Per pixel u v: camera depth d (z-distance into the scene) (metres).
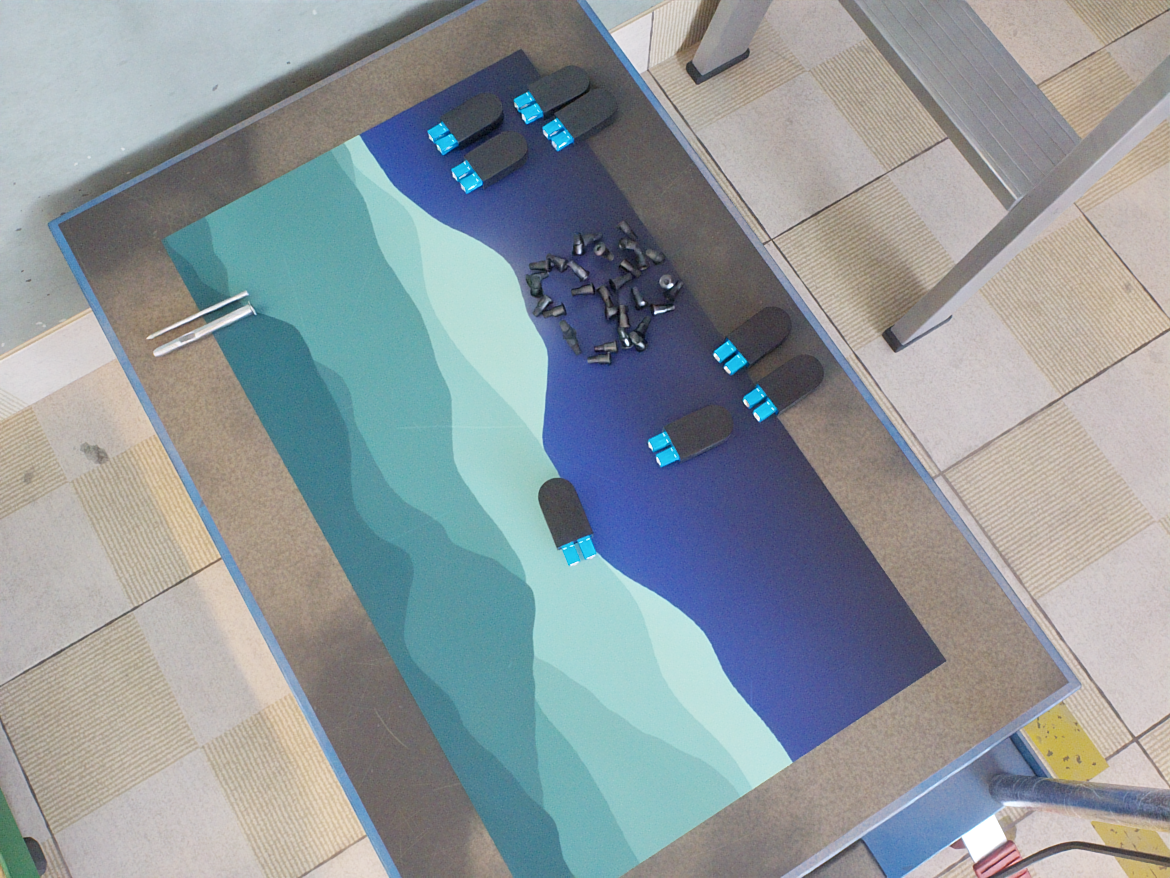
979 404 1.094
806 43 1.213
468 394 0.805
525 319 0.821
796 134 1.181
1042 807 0.765
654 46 1.169
